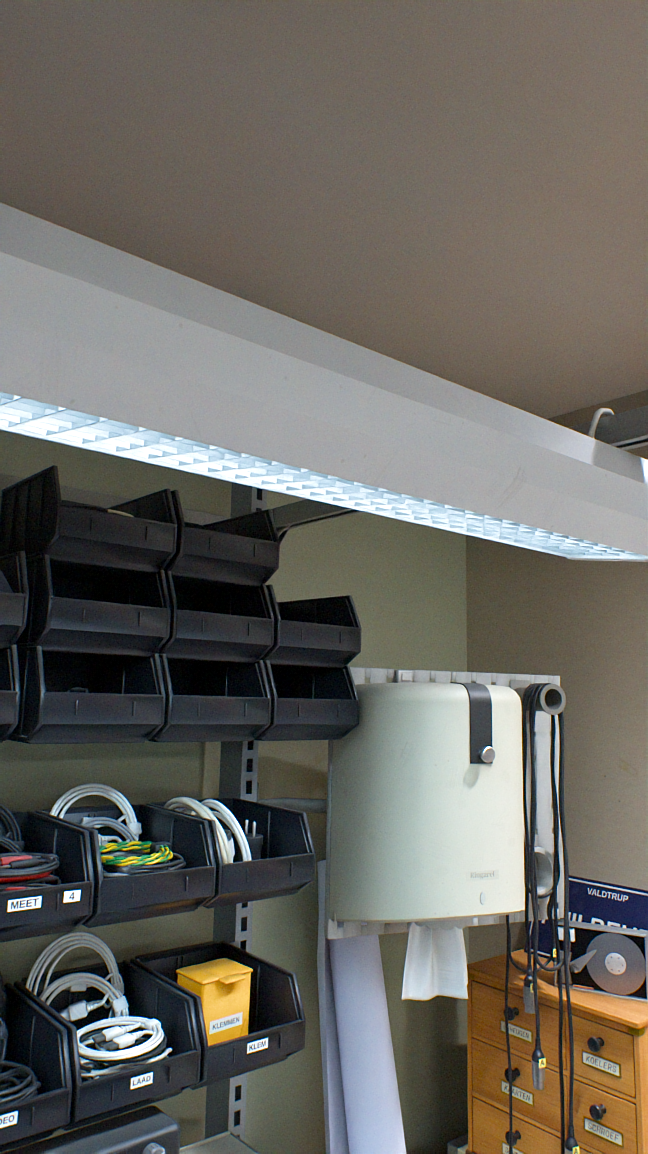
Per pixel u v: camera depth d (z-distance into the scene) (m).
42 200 1.005
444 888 1.060
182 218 1.036
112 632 0.927
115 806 1.103
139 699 0.941
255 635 1.054
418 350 1.405
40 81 0.811
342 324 1.315
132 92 0.823
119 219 1.041
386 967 1.558
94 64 0.788
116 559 0.966
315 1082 1.425
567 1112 1.284
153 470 1.354
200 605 1.211
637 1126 1.196
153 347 0.435
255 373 0.477
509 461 0.627
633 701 1.498
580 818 1.550
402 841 1.083
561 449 0.679
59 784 1.195
